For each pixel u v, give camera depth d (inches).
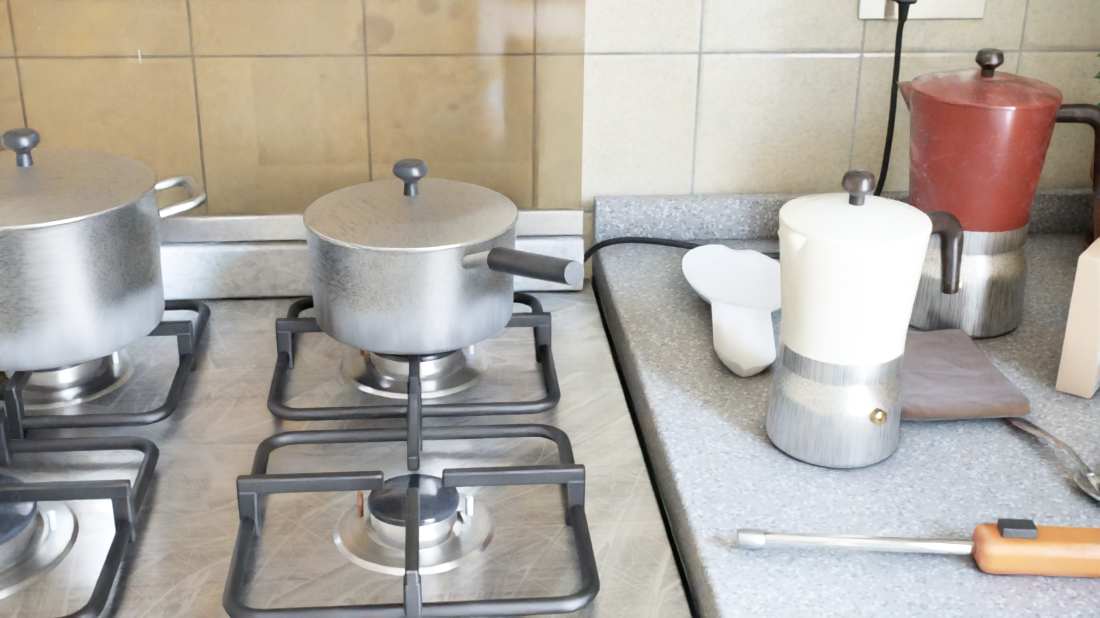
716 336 40.11
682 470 33.94
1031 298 44.62
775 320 42.67
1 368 37.29
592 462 36.59
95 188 37.54
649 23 47.11
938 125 39.50
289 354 41.37
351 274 37.94
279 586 31.13
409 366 38.22
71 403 39.29
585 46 47.23
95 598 29.51
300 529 33.35
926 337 40.55
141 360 42.08
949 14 47.67
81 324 37.45
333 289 38.62
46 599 30.55
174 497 34.65
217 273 46.16
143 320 39.23
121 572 31.56
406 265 37.43
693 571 31.23
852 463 33.89
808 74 48.35
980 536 29.93
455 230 38.04
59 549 32.19
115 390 40.16
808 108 48.85
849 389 33.46
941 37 48.25
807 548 30.24
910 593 29.21
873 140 49.56
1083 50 48.92
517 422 38.65
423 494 32.99
